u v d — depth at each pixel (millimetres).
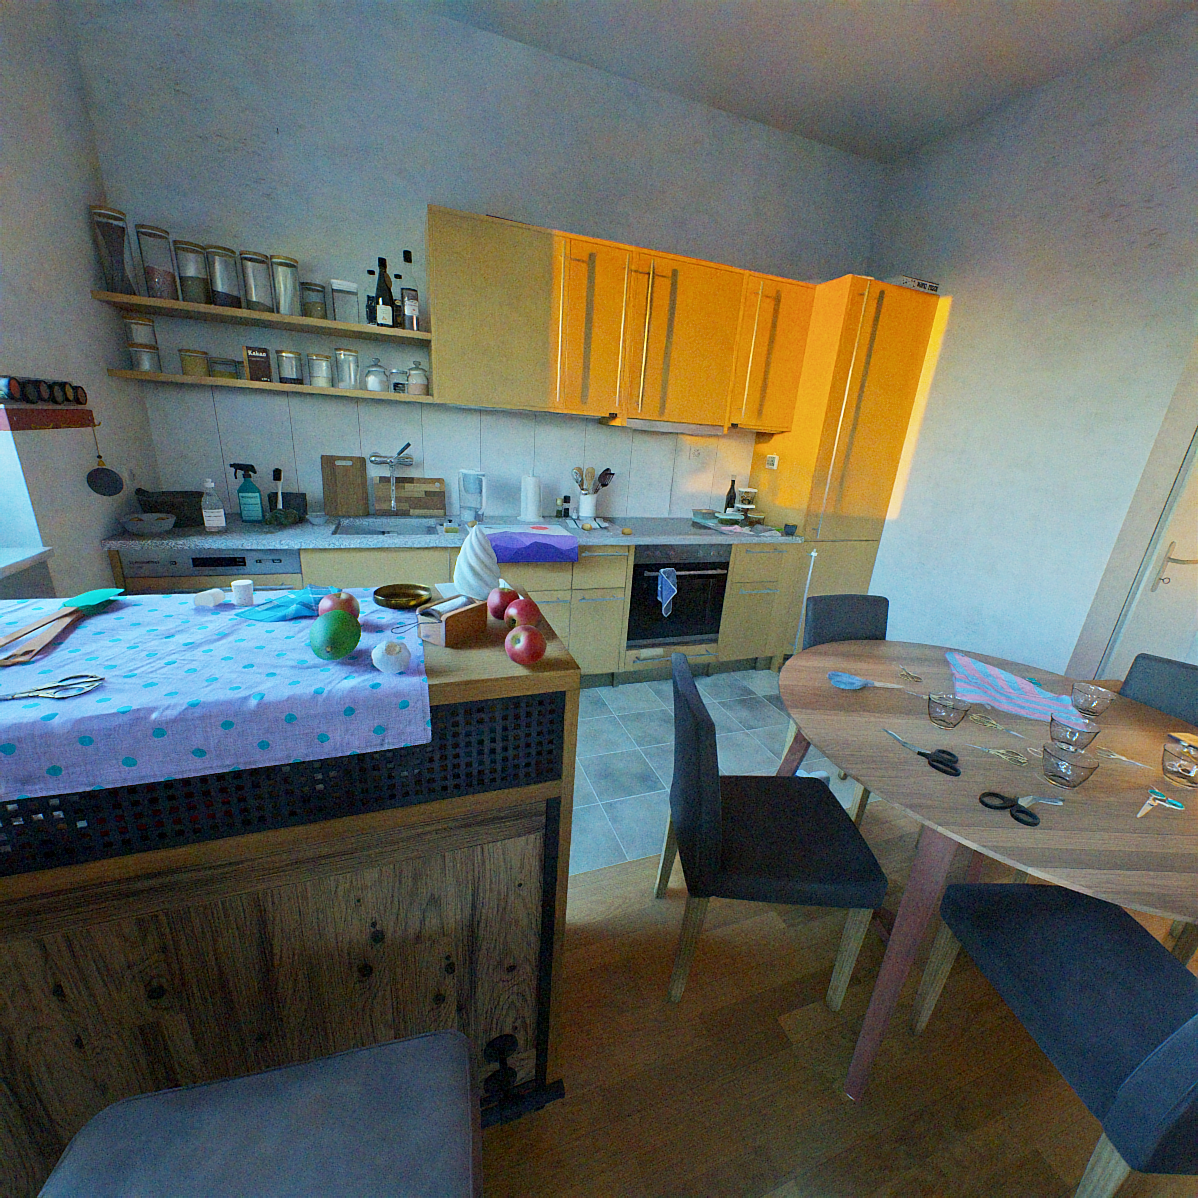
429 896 849
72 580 1733
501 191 2506
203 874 706
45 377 1652
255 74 2092
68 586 1711
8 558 1473
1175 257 1998
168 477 2407
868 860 1276
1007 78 2347
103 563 1914
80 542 1786
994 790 1087
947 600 2912
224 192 2171
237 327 2326
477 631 905
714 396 2856
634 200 2720
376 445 2662
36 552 1544
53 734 582
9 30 1572
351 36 2153
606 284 2479
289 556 2158
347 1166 523
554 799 871
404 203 2391
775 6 2051
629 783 2201
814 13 2071
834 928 1610
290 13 2072
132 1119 550
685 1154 1080
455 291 2274
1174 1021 951
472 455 2839
